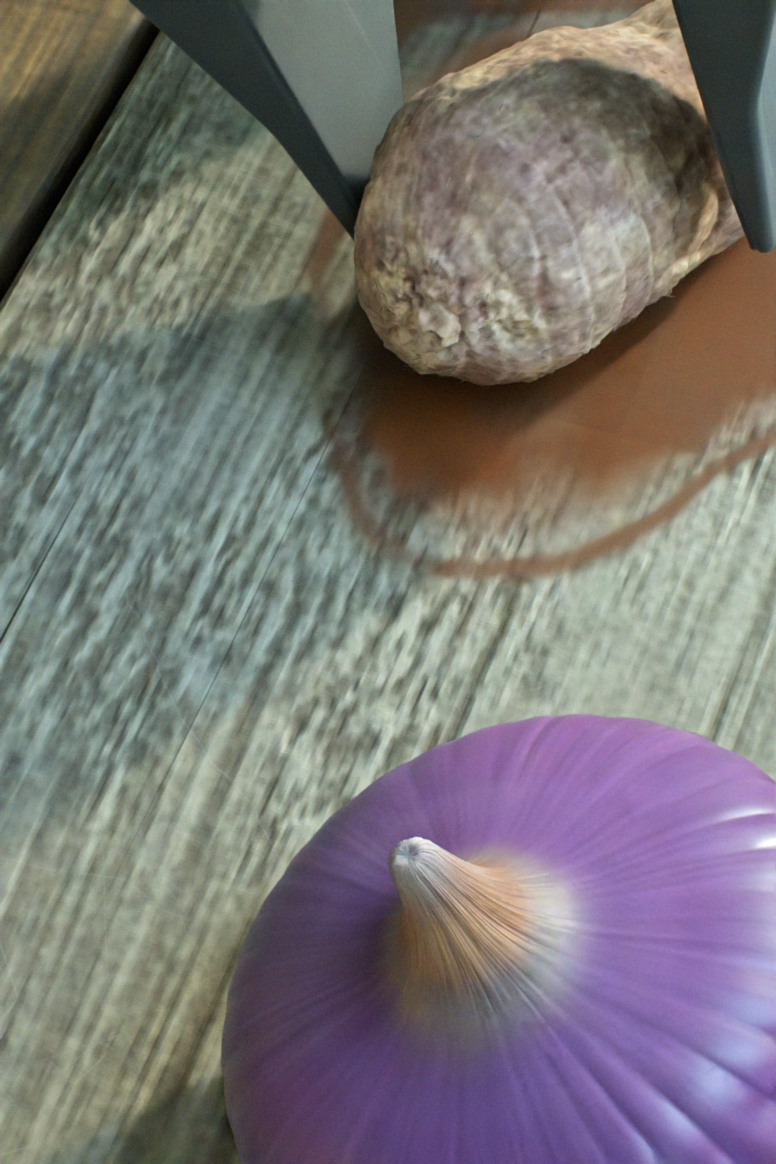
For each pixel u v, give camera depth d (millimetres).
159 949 395
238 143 483
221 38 426
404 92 489
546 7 499
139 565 433
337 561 432
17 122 488
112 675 422
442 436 444
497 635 423
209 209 475
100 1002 391
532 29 496
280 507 439
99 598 430
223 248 470
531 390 449
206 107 488
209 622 427
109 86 496
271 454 445
